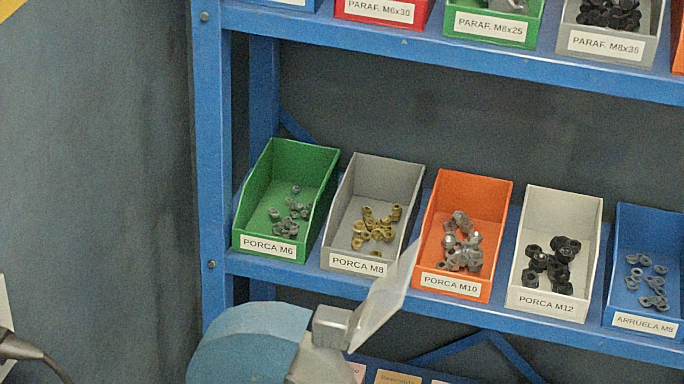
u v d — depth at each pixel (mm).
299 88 1480
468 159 1477
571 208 1393
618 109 1373
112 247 1357
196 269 1737
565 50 1083
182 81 1498
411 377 1606
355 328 880
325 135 1515
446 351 1681
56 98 1118
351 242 1367
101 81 1224
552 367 1662
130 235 1412
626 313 1260
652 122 1372
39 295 1170
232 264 1360
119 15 1238
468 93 1416
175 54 1449
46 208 1146
